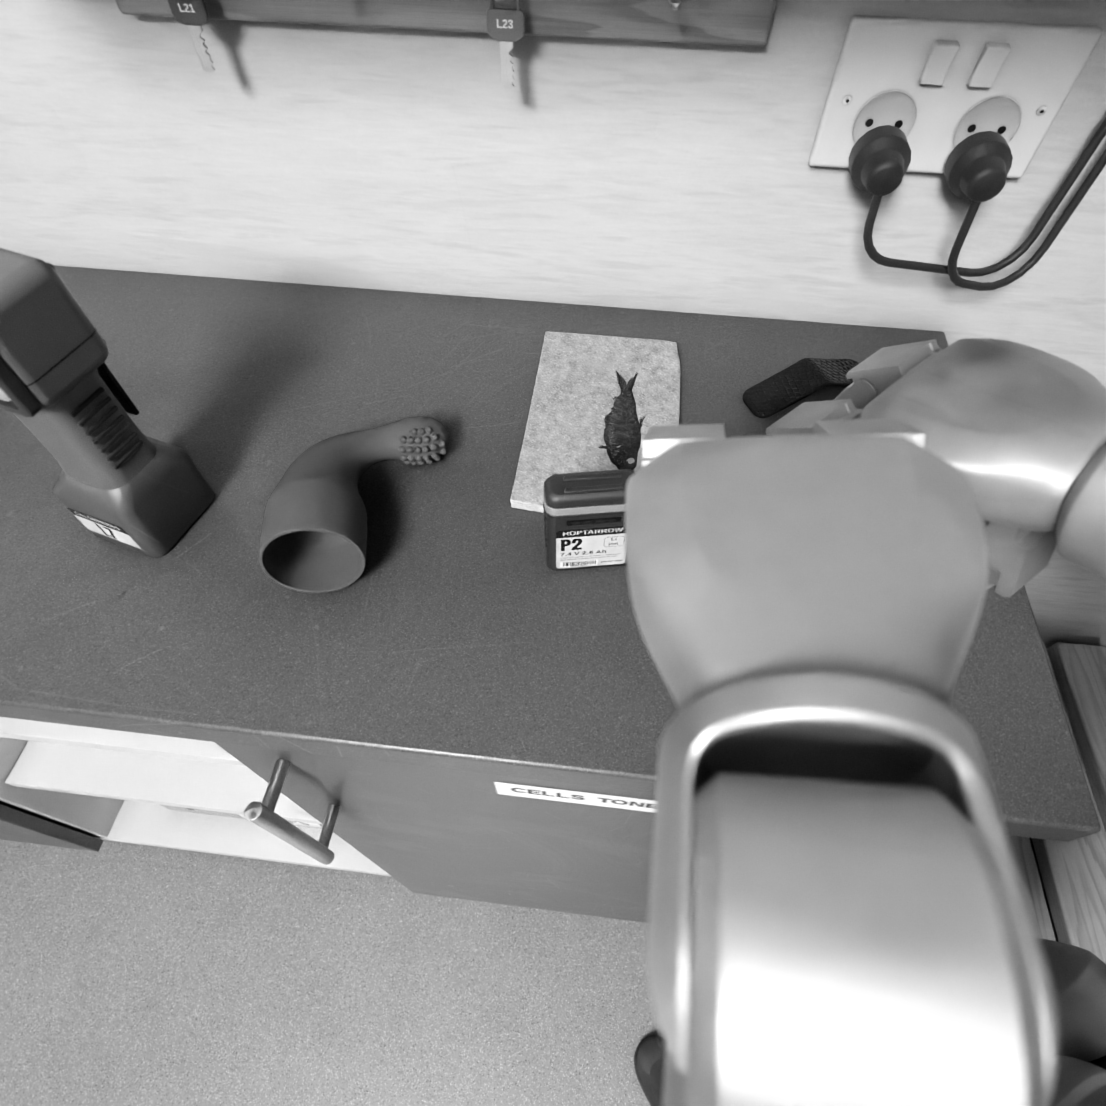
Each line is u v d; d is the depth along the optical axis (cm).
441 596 42.6
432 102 47.4
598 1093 99.2
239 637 41.0
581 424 49.8
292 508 38.6
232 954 108.9
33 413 32.8
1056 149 45.5
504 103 47.0
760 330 57.5
